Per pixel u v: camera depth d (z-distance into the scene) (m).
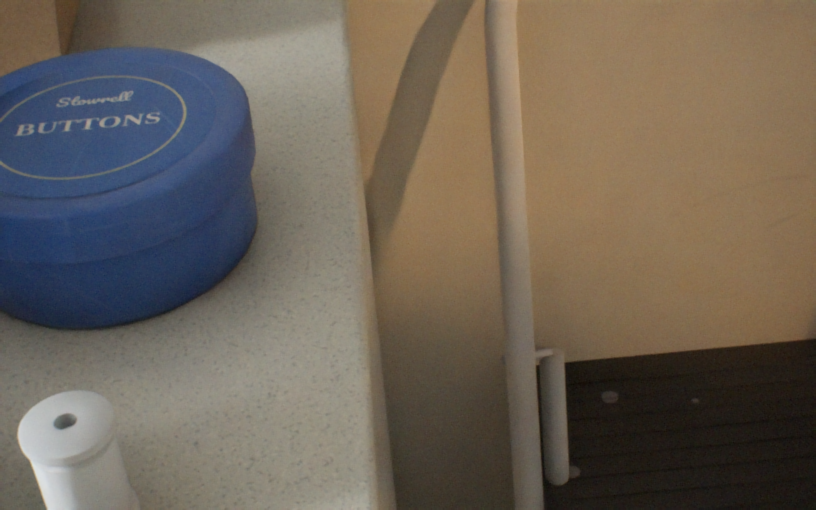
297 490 0.399
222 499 0.398
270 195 0.533
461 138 0.949
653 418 1.026
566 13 0.893
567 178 0.976
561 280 1.036
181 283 0.470
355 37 0.894
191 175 0.448
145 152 0.463
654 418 1.026
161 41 0.654
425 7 0.883
